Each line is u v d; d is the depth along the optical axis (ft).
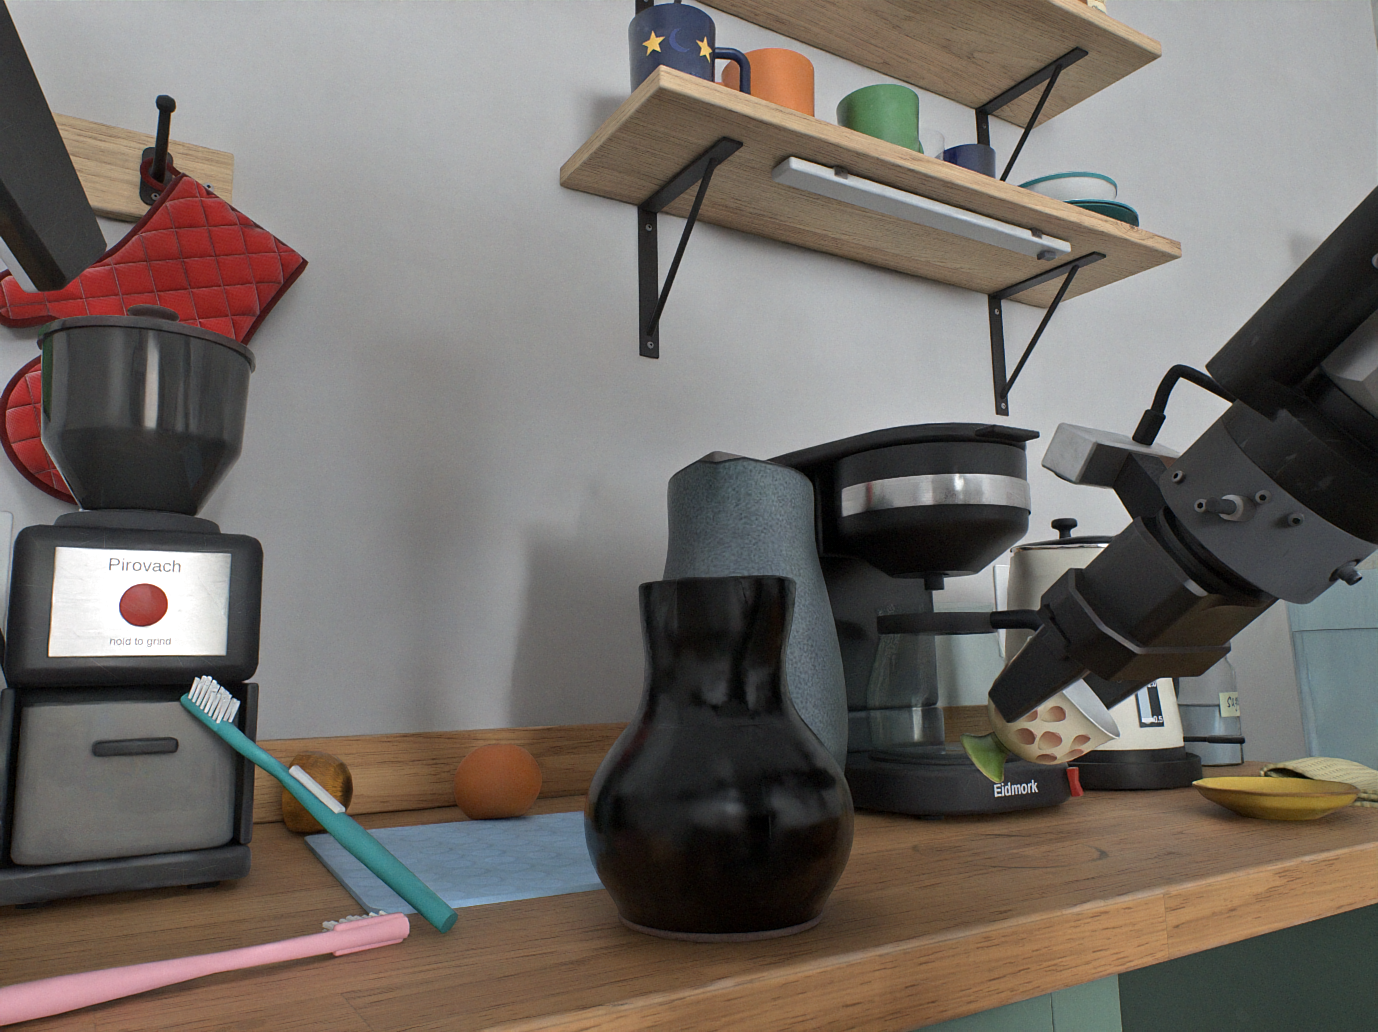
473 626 2.890
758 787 1.306
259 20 2.813
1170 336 4.946
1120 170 4.921
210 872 1.662
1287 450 1.405
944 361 4.075
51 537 1.613
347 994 1.129
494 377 3.033
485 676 2.888
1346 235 1.325
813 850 1.316
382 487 2.809
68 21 2.557
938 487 2.396
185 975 1.155
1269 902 1.721
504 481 3.003
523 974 1.191
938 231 3.630
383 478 2.814
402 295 2.918
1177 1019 3.587
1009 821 2.262
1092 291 4.663
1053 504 4.305
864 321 3.872
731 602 1.420
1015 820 2.275
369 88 2.954
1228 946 3.450
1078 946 1.461
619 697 3.101
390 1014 1.060
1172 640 1.599
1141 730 2.808
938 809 2.247
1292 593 1.477
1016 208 3.457
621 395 3.257
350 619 2.714
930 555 2.468
